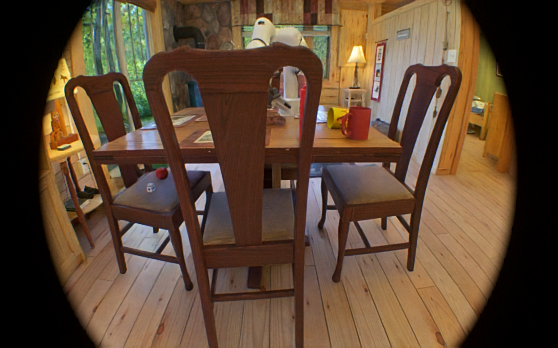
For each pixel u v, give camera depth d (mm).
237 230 712
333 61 4177
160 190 1072
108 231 1505
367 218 999
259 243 740
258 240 735
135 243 1405
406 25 2665
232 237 768
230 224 827
